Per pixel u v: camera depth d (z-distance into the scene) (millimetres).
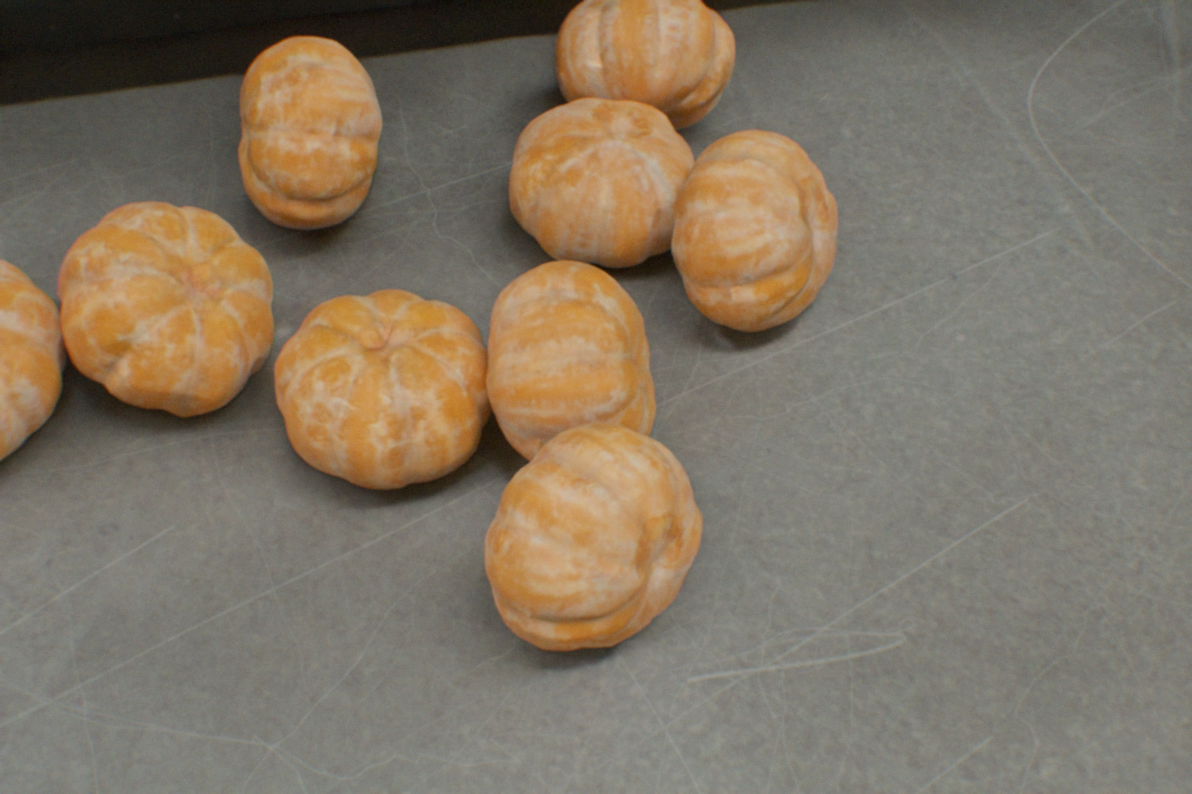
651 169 482
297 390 421
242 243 450
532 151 491
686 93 514
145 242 427
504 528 385
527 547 379
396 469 420
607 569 379
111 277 423
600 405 413
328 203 478
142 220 433
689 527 399
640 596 392
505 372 417
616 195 478
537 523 379
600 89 512
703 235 457
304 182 467
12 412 418
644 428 435
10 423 418
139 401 433
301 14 553
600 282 426
